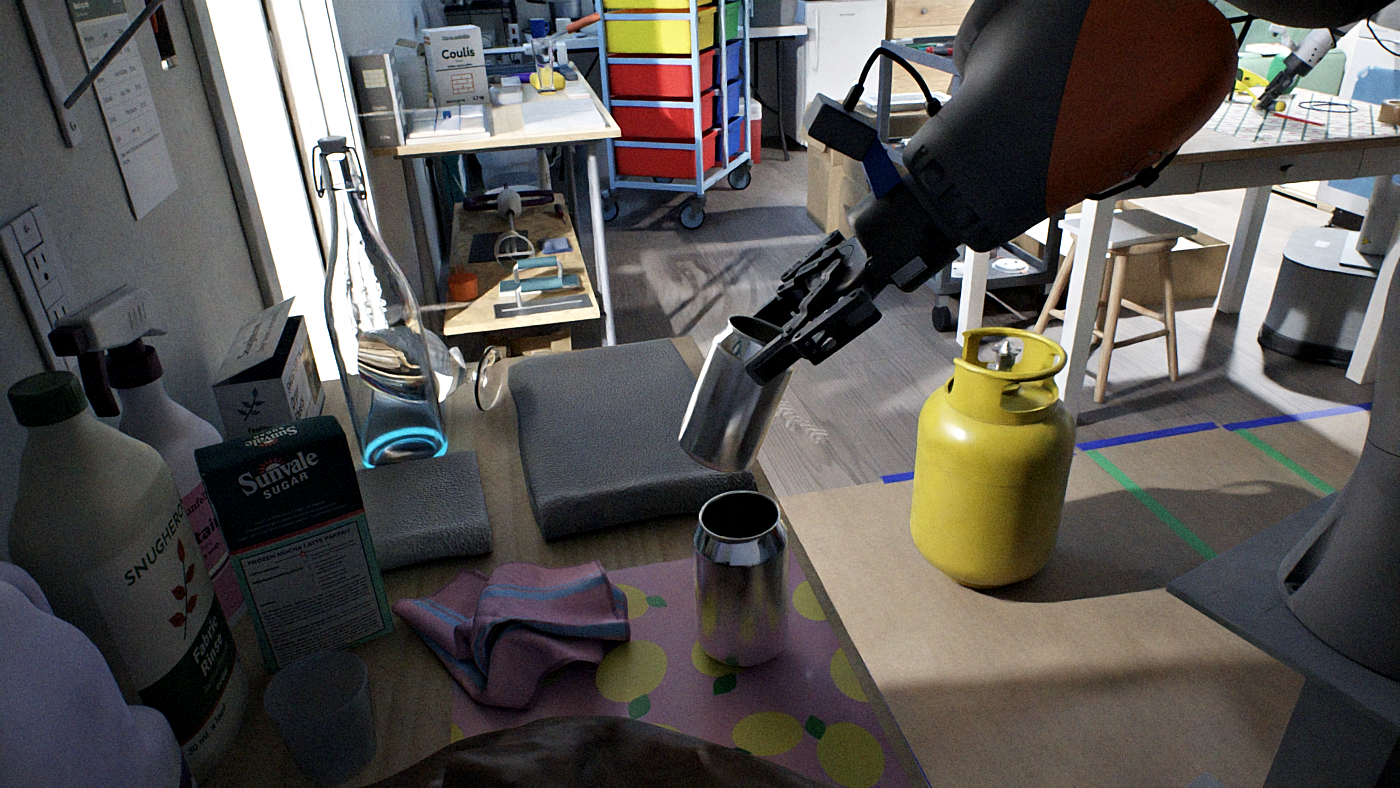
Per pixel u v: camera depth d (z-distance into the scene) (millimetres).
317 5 1941
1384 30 3486
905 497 2236
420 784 558
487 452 922
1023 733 1584
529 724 561
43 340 635
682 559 756
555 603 688
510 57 5006
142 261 834
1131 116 545
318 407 995
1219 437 2436
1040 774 1507
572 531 779
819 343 648
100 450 492
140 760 403
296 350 930
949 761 1537
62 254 687
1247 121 2430
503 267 2860
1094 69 542
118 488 497
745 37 4425
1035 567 1843
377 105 2191
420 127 2332
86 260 725
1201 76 533
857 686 625
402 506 804
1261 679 1672
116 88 818
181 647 539
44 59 686
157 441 626
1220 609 937
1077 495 2219
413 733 602
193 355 930
